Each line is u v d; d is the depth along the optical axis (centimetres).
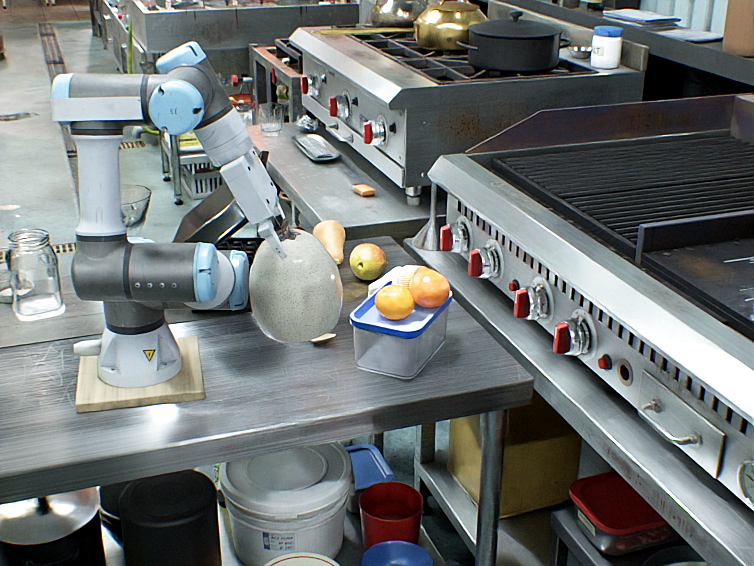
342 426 145.0
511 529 206.3
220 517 207.5
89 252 119.2
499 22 249.9
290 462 194.6
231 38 411.4
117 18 602.8
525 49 241.4
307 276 133.5
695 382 127.4
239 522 188.3
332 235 197.6
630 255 153.6
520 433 201.9
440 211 243.9
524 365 162.1
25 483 130.9
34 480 131.2
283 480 189.0
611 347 145.9
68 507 181.0
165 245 121.0
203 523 162.3
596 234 162.4
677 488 127.8
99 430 139.4
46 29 868.6
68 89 115.7
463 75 241.5
